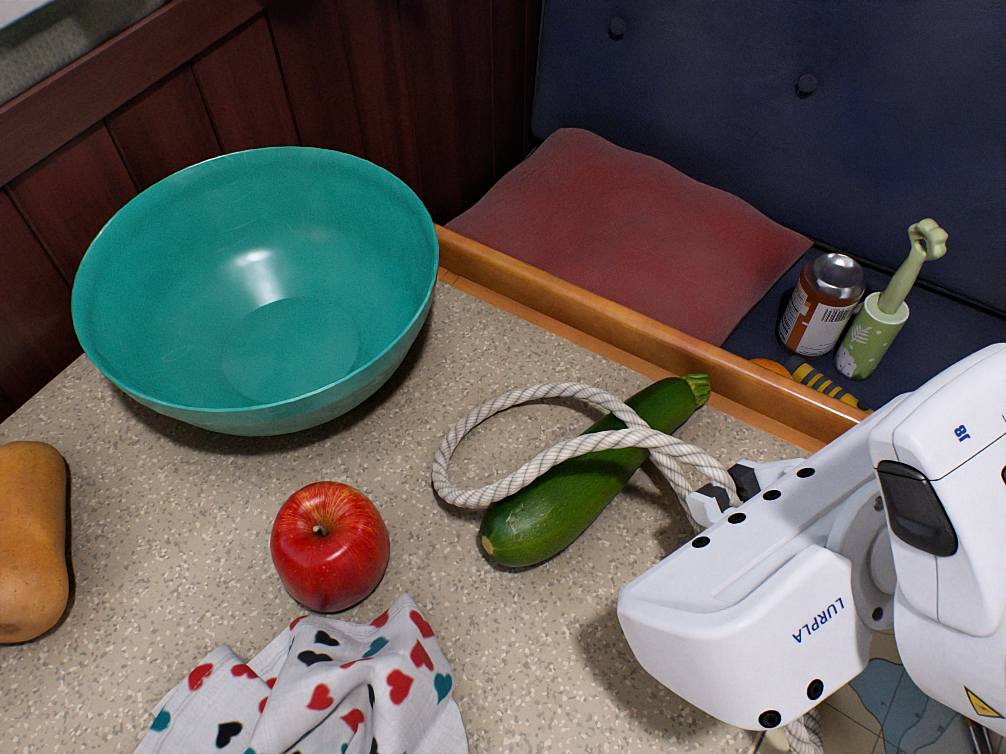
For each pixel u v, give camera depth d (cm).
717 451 54.3
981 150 82.7
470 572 49.4
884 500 25.7
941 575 24.5
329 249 62.6
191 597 48.7
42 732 44.2
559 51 101.9
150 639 47.2
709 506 38.9
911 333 92.9
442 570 49.5
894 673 45.3
